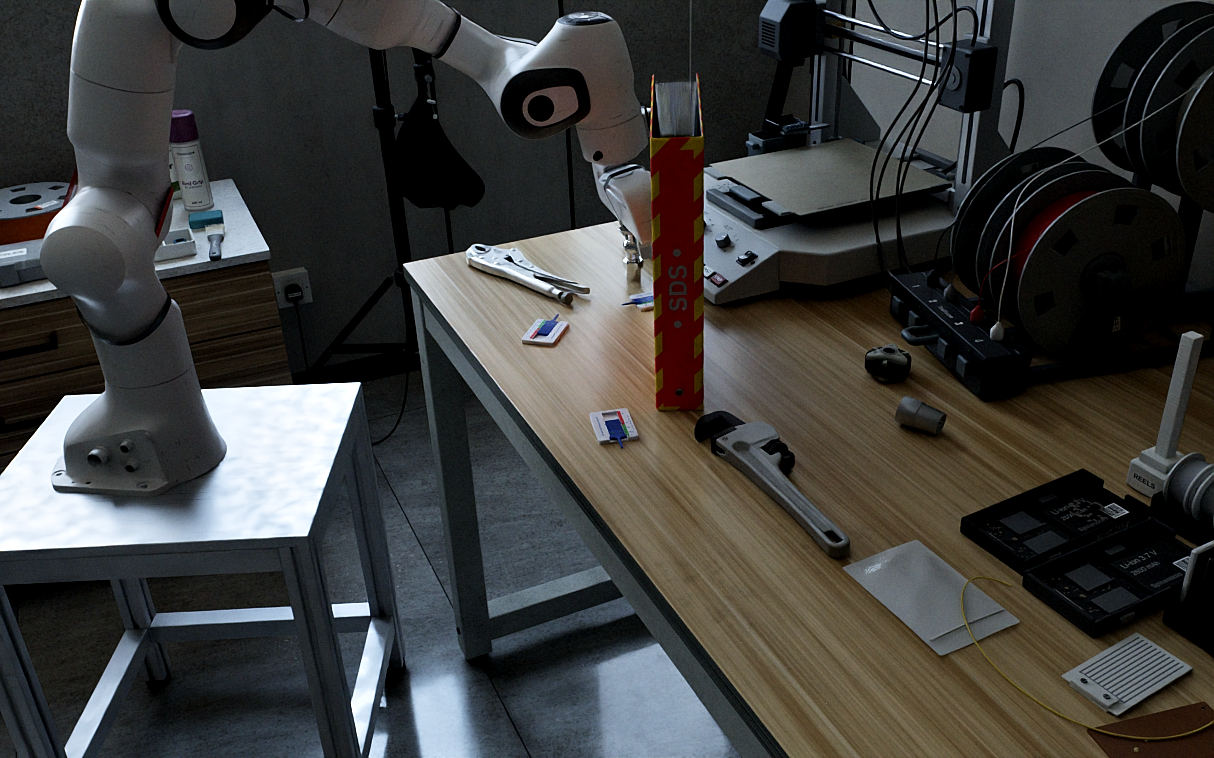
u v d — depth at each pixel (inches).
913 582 38.59
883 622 37.25
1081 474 43.45
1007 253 50.74
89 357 79.24
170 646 81.66
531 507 95.10
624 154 57.12
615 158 57.15
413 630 82.14
